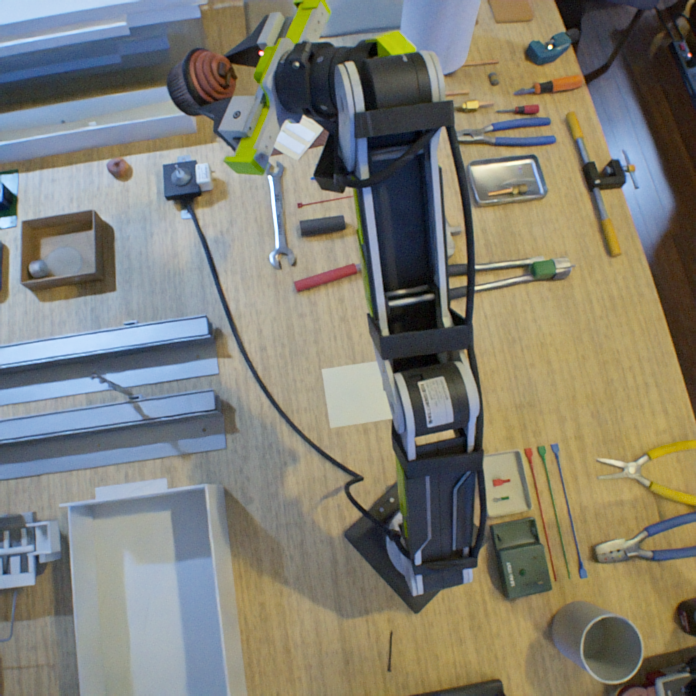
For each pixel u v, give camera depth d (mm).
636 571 759
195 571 755
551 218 899
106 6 776
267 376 830
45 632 735
